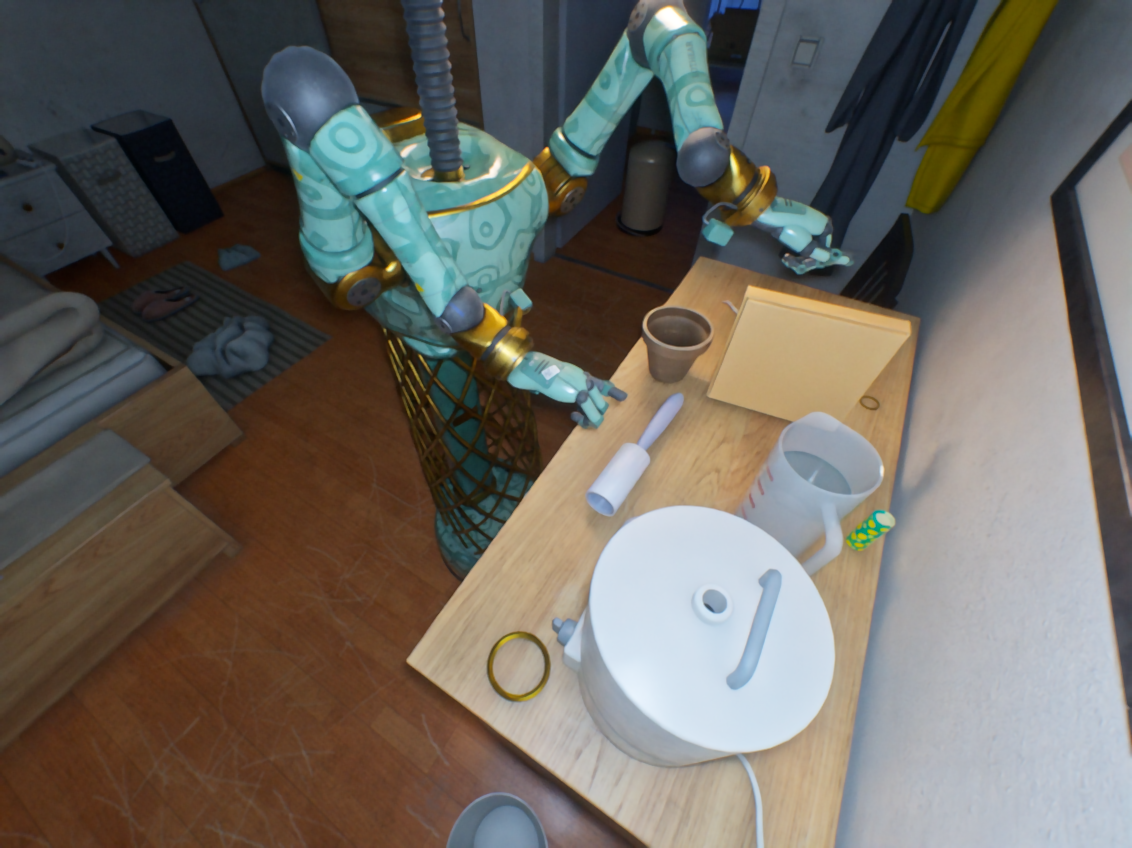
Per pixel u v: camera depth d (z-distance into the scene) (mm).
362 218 514
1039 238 625
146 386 1495
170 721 1252
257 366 2094
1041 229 632
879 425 736
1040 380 481
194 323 2328
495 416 1919
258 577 1501
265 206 3128
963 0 1169
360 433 1873
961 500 520
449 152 597
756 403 741
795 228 522
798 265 561
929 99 1372
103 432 1302
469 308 485
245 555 1550
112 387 1430
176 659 1350
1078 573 334
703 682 312
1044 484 407
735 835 431
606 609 346
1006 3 942
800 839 429
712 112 493
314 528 1609
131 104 2708
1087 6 859
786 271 1975
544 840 902
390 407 1959
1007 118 1027
